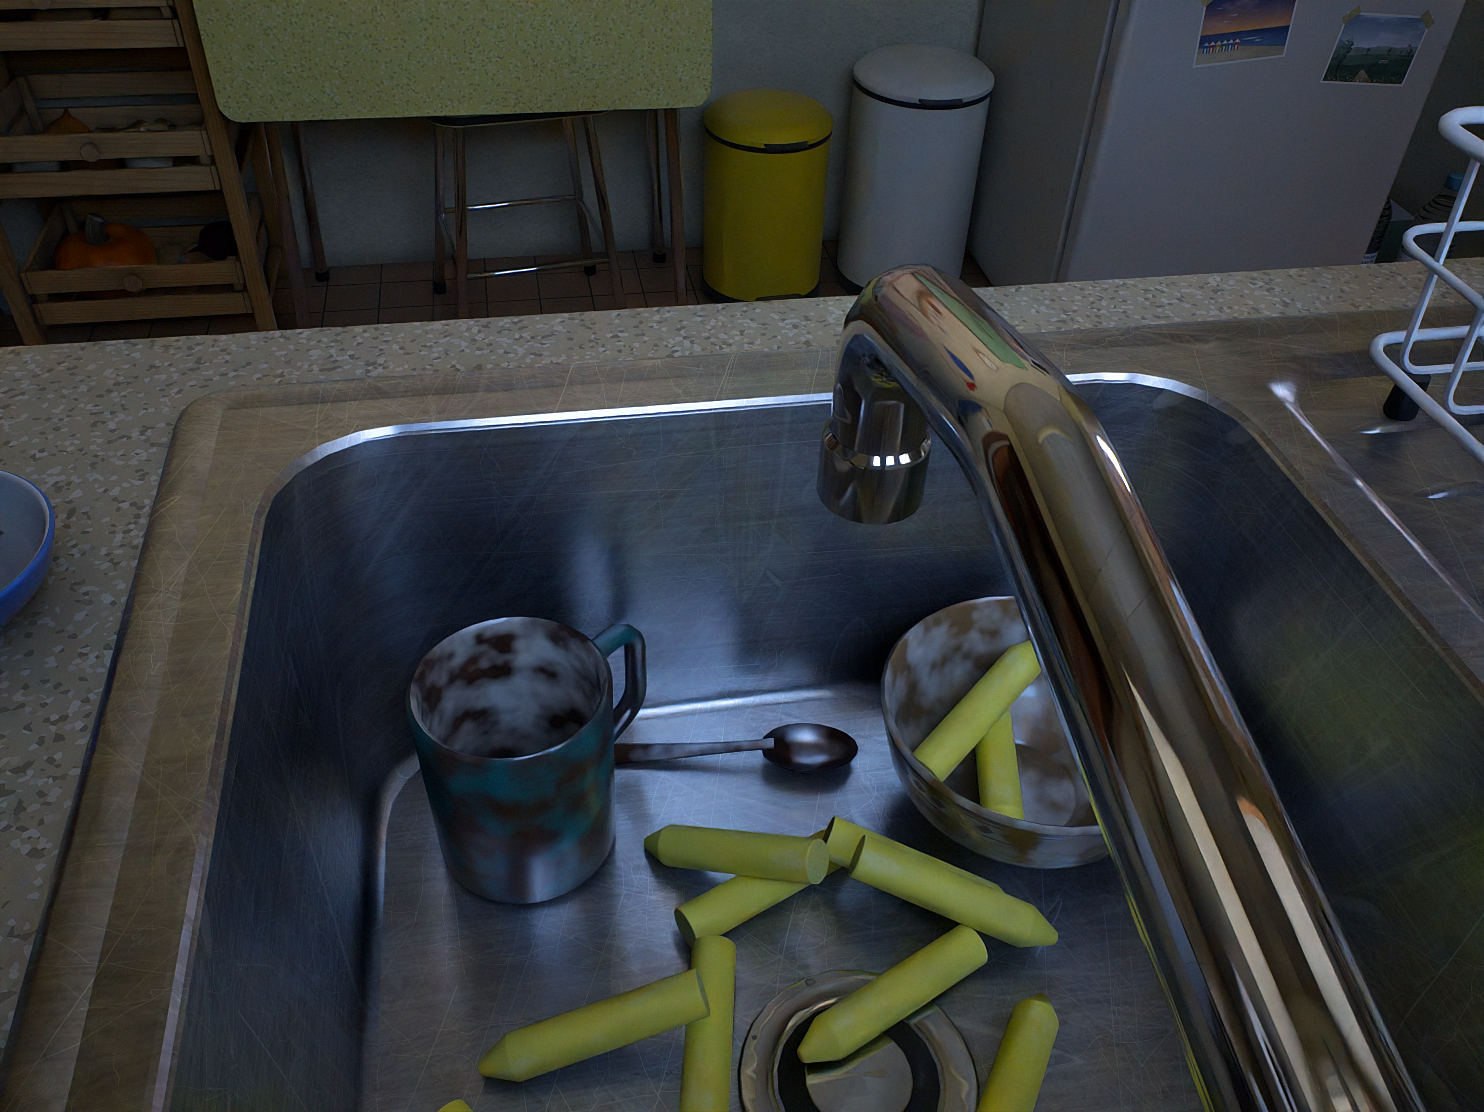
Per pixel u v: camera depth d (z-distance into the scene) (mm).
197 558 423
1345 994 126
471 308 2333
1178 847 137
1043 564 163
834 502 267
